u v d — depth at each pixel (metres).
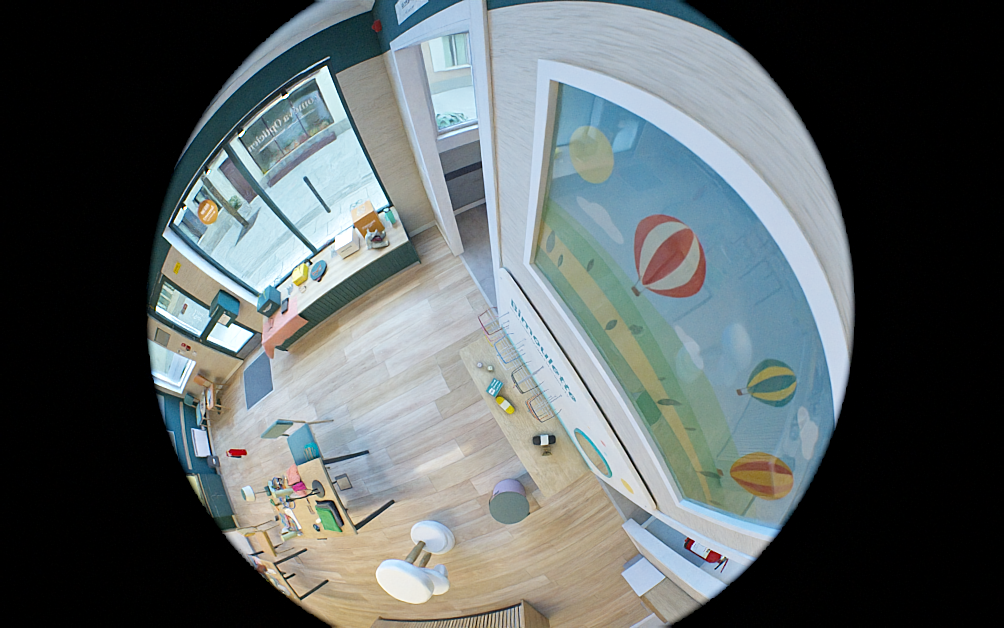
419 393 1.955
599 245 0.359
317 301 1.924
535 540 1.343
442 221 2.040
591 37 0.115
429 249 2.605
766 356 0.126
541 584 1.071
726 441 0.201
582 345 0.581
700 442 0.268
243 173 0.798
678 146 0.141
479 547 1.322
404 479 1.613
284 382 1.951
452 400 1.929
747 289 0.138
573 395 0.833
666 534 0.932
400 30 0.388
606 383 0.590
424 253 2.584
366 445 1.732
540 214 0.476
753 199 0.088
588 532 1.332
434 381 2.000
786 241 0.070
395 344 2.150
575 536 1.328
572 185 0.335
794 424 0.072
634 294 0.334
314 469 0.993
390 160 1.712
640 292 0.318
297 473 0.949
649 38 0.070
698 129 0.100
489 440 1.779
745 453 0.156
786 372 0.096
